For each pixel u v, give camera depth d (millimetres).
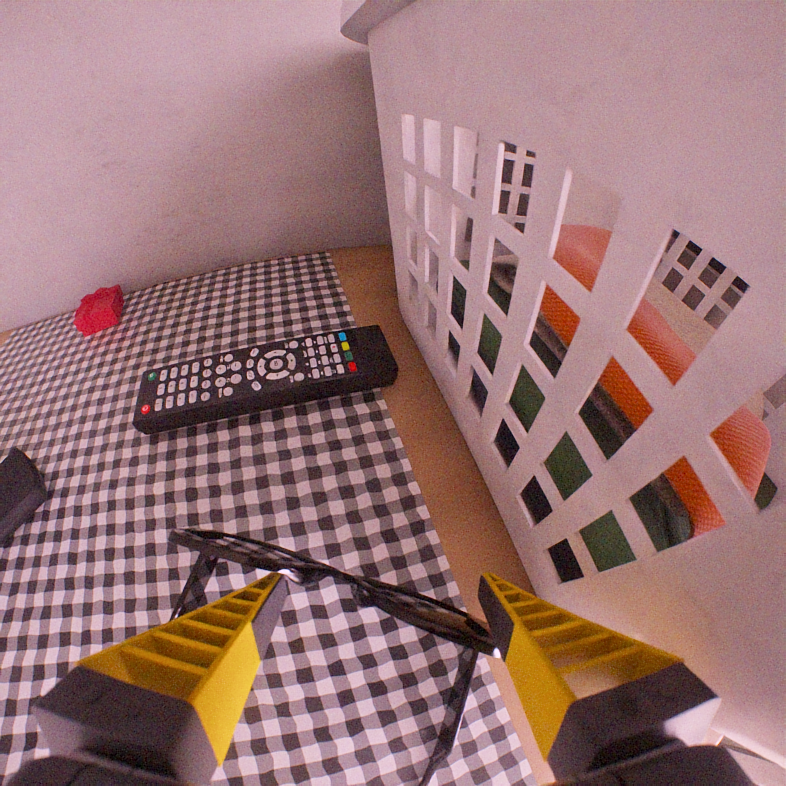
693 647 52
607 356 78
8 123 134
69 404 202
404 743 104
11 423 178
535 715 57
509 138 80
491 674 130
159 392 198
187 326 276
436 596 160
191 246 317
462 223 333
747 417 107
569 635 74
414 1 81
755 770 211
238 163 266
